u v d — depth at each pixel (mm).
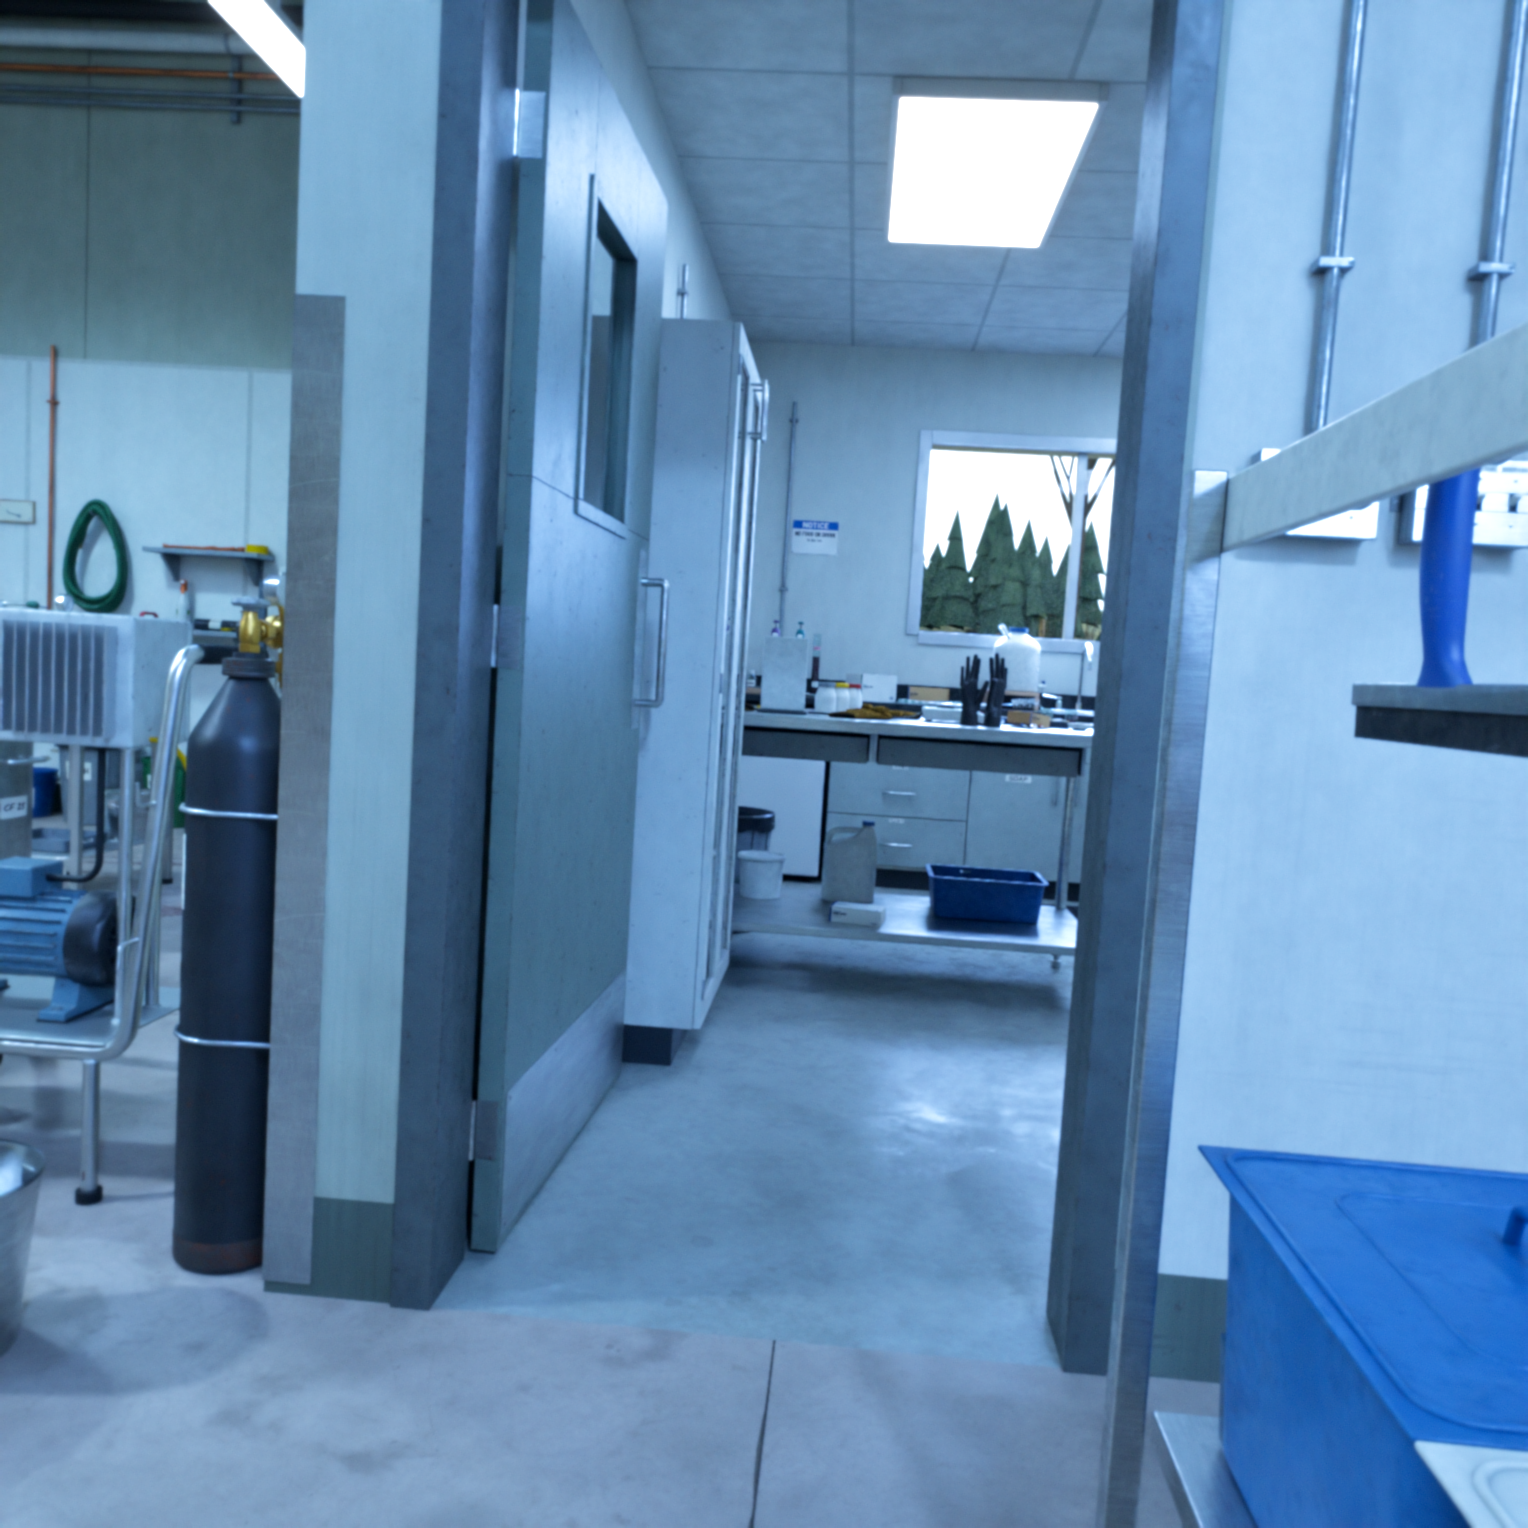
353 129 1821
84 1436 1585
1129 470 1824
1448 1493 650
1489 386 609
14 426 6765
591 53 2185
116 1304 1898
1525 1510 634
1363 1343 788
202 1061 1970
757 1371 1821
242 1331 1845
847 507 6495
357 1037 1919
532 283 1991
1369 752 1787
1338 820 1797
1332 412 1757
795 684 4003
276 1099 1933
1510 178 1691
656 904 3147
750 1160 2601
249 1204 2006
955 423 6428
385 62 1811
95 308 6689
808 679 6552
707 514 3069
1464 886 1791
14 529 6806
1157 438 1764
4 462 6783
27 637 2237
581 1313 1952
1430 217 1730
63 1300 1901
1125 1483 1102
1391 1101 1820
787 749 4162
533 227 1984
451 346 1822
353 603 1871
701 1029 3519
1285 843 1804
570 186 2113
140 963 2186
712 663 3094
